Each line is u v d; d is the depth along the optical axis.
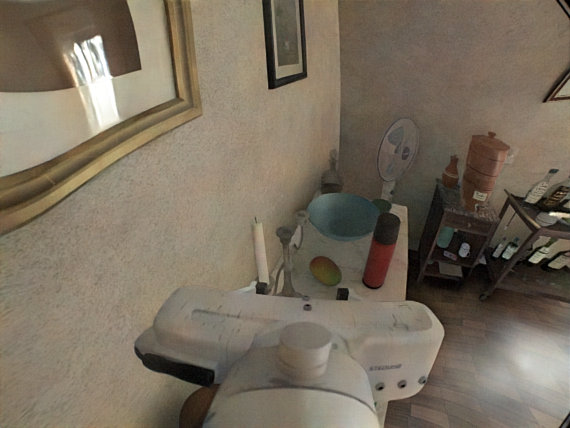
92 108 0.218
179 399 0.484
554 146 1.191
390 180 1.477
